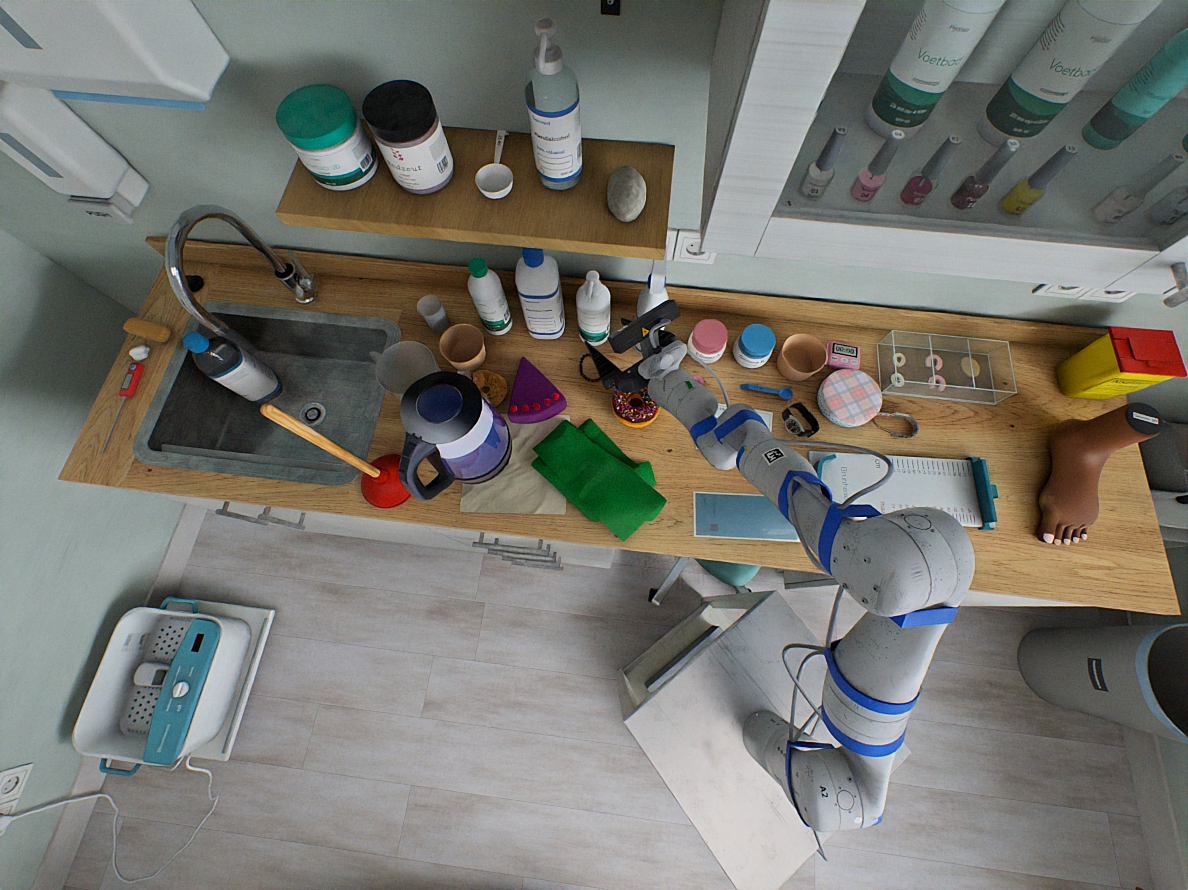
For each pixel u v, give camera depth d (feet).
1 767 4.369
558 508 3.239
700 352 3.477
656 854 5.038
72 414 4.622
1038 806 5.155
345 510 3.245
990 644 5.668
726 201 1.597
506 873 4.994
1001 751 5.319
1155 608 3.019
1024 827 5.096
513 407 3.262
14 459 4.217
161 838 5.106
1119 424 2.856
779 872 2.917
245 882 4.981
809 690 3.233
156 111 2.725
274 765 5.314
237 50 2.344
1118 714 4.551
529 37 2.136
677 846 5.059
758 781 3.068
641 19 2.020
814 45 1.143
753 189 1.540
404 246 3.570
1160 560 3.112
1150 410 2.834
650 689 4.795
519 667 5.616
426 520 3.221
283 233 3.594
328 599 5.870
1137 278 1.699
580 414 3.459
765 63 1.192
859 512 1.638
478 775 5.273
